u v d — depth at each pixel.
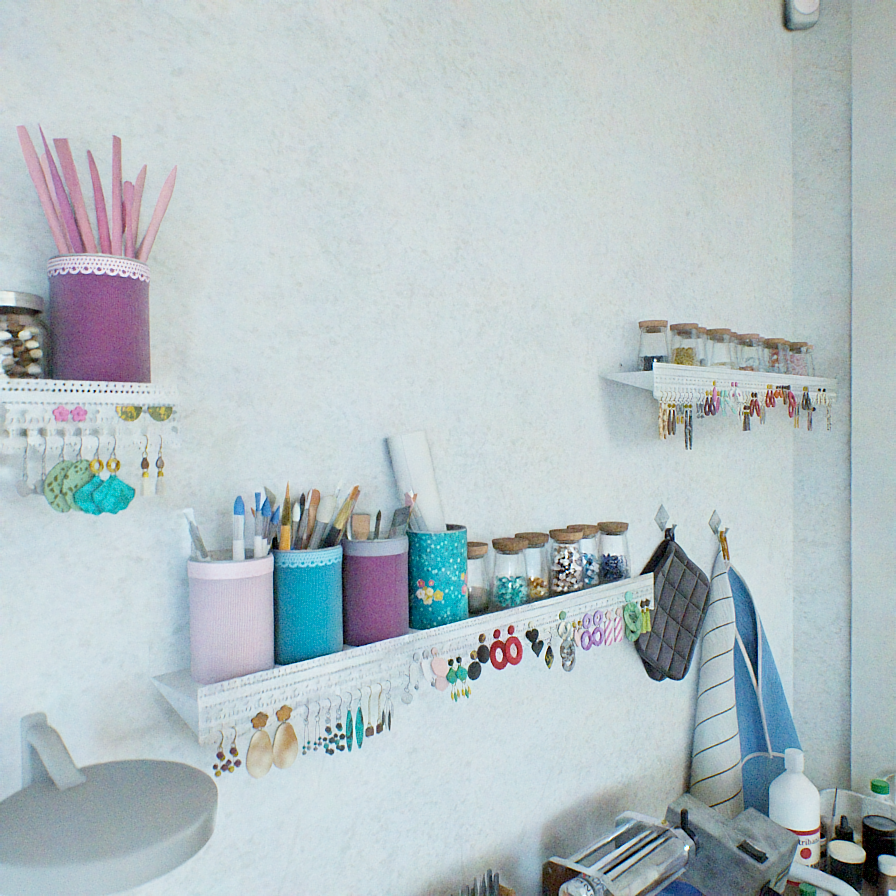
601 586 1.061
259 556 0.715
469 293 1.021
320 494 0.862
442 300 0.988
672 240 1.372
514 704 1.091
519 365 1.092
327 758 0.872
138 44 0.718
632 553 1.293
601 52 1.220
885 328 1.580
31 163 0.591
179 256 0.747
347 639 0.825
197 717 0.661
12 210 0.647
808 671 1.720
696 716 1.421
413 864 0.963
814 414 1.696
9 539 0.648
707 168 1.456
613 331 1.249
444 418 0.992
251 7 0.798
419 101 0.958
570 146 1.167
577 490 1.187
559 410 1.155
